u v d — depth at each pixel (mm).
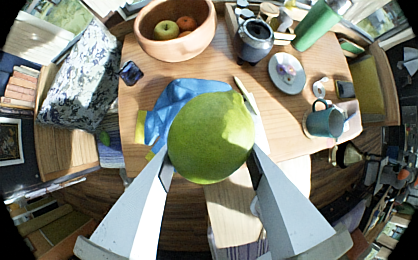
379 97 315
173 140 73
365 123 508
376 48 269
